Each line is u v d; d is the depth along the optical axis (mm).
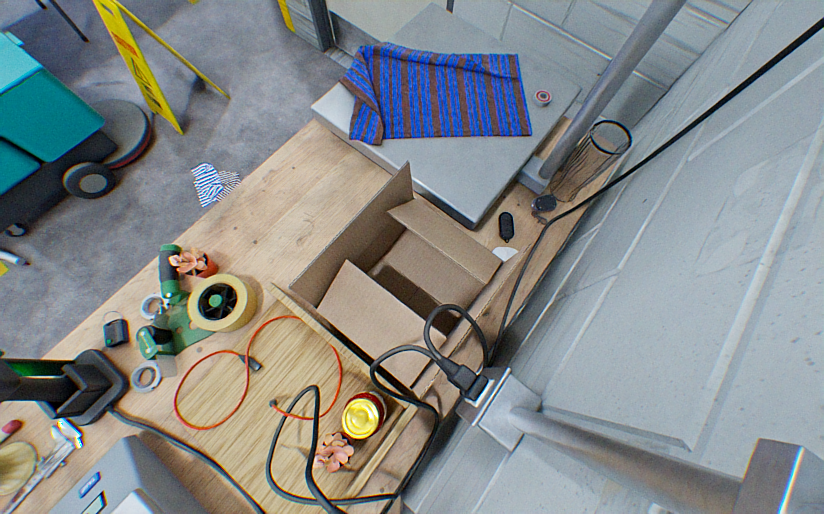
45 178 1535
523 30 1210
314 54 2124
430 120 733
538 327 565
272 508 573
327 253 512
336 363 655
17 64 1288
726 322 202
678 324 241
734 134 378
